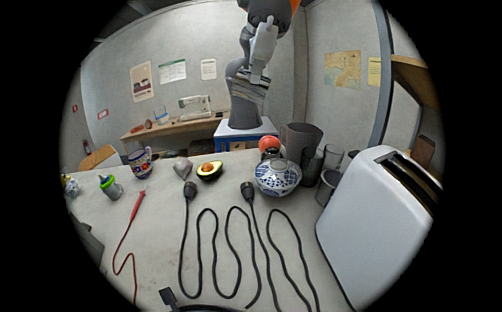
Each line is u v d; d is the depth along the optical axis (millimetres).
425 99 192
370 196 97
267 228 236
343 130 1335
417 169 81
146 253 154
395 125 635
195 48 1293
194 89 1577
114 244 132
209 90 1635
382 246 62
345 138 1320
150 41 1015
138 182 351
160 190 331
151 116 1572
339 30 854
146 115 1538
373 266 61
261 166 318
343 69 1078
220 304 100
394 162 103
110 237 141
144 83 1305
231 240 218
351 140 1226
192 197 304
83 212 142
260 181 289
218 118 1428
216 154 520
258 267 168
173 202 296
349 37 784
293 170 293
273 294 117
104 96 1087
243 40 513
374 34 478
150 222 227
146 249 162
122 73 1076
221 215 273
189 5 884
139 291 69
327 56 1243
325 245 164
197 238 211
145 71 1224
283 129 1854
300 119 2144
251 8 171
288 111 1735
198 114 1426
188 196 293
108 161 781
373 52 607
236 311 83
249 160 475
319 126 1805
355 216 114
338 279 108
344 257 114
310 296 103
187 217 255
